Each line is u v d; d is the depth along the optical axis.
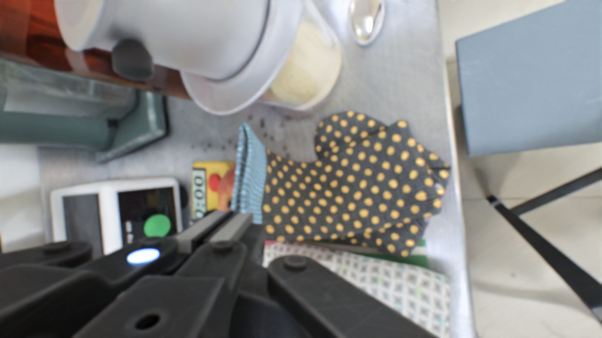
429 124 0.139
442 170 0.128
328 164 0.164
